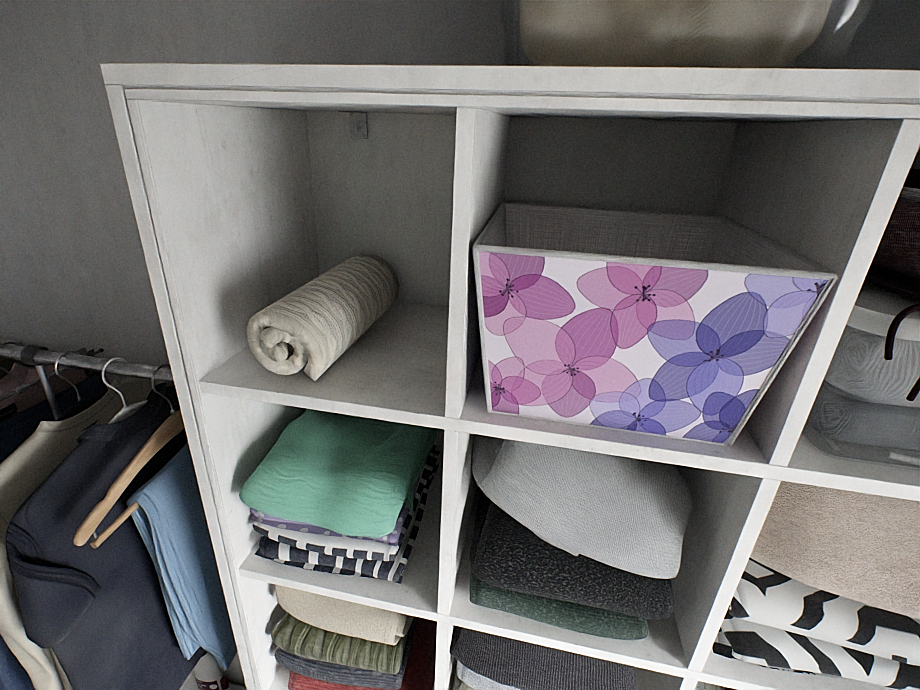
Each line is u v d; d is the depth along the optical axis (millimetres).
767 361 463
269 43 796
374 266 781
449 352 524
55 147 963
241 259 681
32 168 995
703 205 738
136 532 871
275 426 830
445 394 606
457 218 463
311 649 836
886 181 378
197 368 616
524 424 550
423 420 568
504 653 731
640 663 654
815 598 610
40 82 913
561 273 462
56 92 914
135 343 1129
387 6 737
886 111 354
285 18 775
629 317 470
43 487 708
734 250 612
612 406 528
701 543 642
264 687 900
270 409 807
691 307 451
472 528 853
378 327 797
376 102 429
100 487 782
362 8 745
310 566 761
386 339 754
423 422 569
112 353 1158
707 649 618
